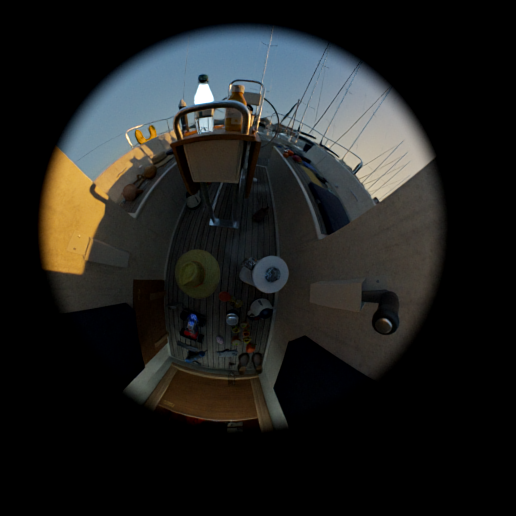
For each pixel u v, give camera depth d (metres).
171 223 0.645
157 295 0.326
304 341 0.118
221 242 0.695
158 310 0.279
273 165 0.996
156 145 0.433
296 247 0.498
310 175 0.593
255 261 0.567
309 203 0.401
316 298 0.189
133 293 0.156
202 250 0.644
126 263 0.156
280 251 0.706
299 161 0.662
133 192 0.249
